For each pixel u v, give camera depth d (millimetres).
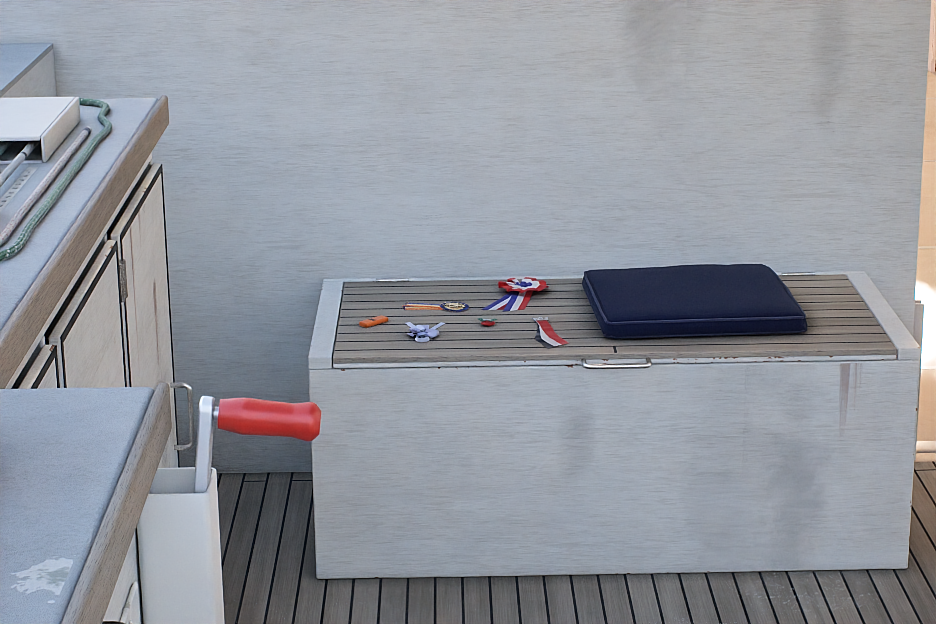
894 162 4191
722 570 3851
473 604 3733
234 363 4303
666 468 3787
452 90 4134
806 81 4138
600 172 4190
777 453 3781
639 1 4085
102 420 1952
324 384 3728
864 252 4249
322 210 4206
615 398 3744
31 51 3996
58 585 1590
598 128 4162
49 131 3065
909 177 4201
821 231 4234
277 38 4097
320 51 4106
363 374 3723
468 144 4168
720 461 3784
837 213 4223
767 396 3747
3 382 2181
